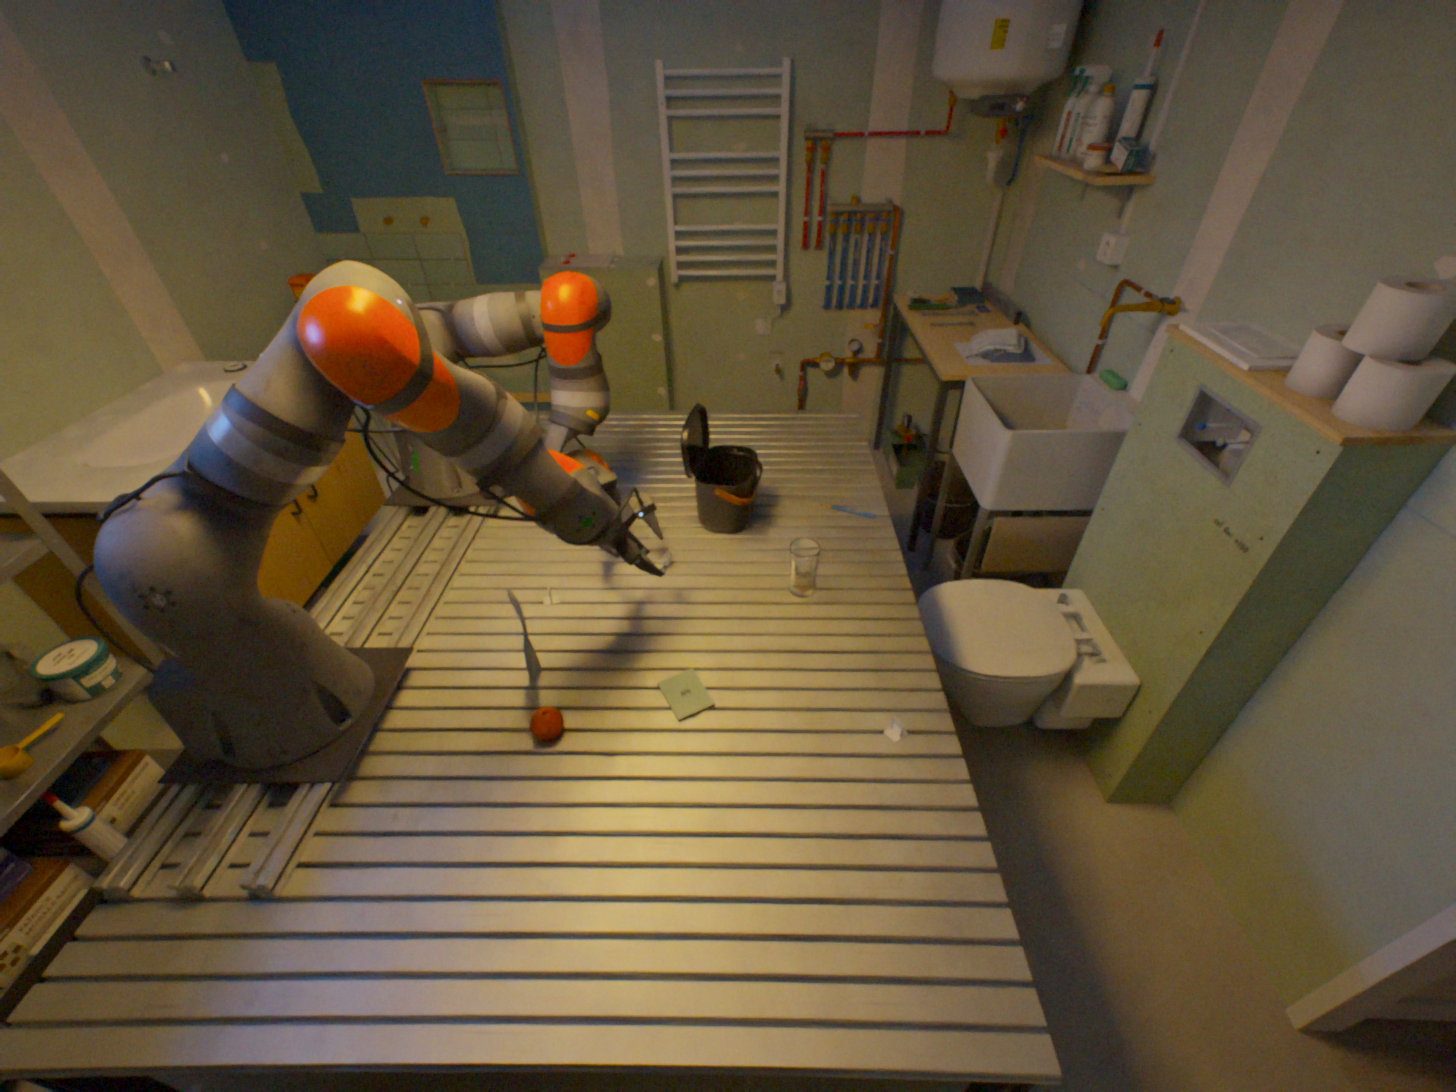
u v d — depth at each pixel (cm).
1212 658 139.5
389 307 76.6
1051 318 240.5
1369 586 120.4
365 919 89.7
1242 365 127.5
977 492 195.8
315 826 99.6
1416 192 112.8
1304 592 127.2
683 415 210.3
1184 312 169.0
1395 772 116.3
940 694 118.8
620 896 91.6
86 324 178.1
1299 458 115.2
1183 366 144.7
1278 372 126.0
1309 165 133.2
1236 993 141.9
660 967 84.4
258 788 101.4
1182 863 163.6
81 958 86.9
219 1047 78.9
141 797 166.5
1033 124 253.6
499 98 247.9
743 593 141.4
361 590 143.8
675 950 85.9
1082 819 172.8
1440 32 109.8
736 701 118.0
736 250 282.6
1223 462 140.9
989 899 90.6
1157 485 153.5
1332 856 128.6
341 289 74.5
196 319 212.4
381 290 77.5
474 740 112.2
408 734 113.4
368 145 251.4
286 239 253.8
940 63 217.7
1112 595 172.1
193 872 91.3
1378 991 122.2
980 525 194.9
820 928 87.8
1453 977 126.2
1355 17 124.4
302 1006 81.9
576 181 266.7
